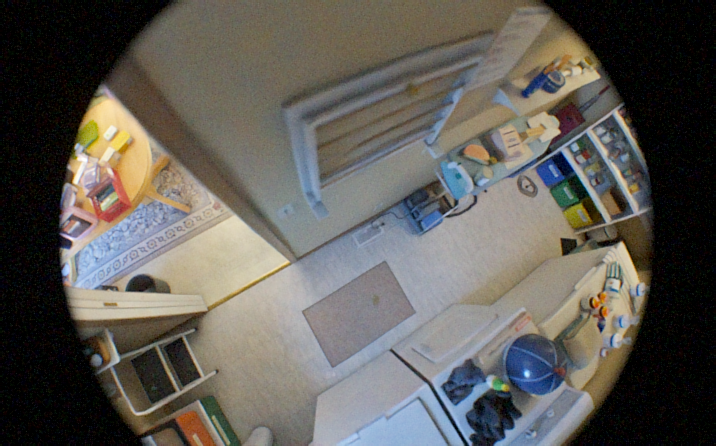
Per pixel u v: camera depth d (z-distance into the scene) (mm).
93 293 972
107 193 1359
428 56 623
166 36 289
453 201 2518
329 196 1234
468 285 2344
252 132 570
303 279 2201
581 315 1471
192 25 299
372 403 1380
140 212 2162
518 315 1390
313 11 382
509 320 1378
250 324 2074
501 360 1323
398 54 588
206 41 333
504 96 1101
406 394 1274
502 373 1308
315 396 2003
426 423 1204
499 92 1163
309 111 586
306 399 1990
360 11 426
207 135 500
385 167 1301
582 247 2408
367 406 1376
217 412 1812
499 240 2480
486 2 545
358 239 2328
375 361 2029
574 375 1408
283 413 1946
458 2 510
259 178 759
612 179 2228
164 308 1486
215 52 357
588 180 2217
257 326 2077
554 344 1204
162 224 2163
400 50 578
